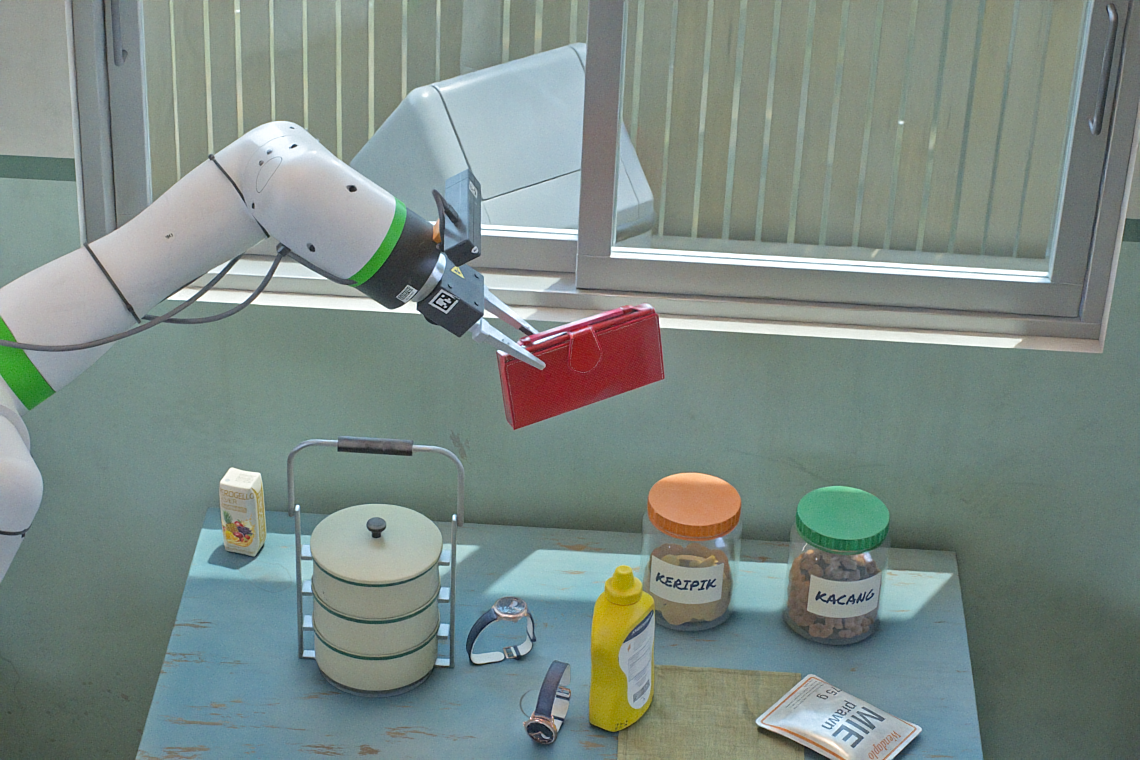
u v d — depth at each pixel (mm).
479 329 2672
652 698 2837
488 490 3111
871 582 2890
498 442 3072
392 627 2770
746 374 3004
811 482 3081
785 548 3091
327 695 2822
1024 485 3068
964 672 2898
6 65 2835
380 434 3075
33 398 2658
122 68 2912
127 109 2940
